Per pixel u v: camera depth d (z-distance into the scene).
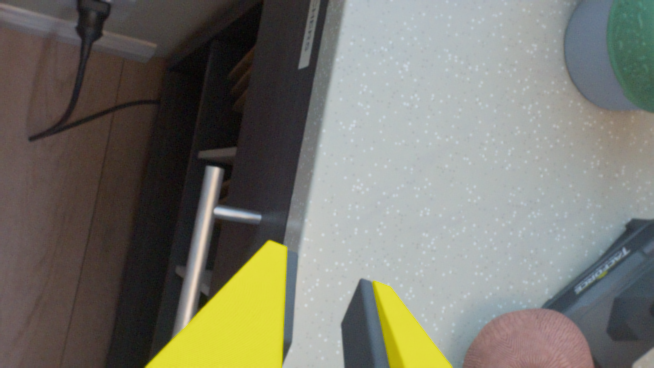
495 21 0.436
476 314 0.436
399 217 0.419
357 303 0.112
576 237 0.458
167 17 0.968
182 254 0.864
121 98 1.242
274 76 0.513
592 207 0.461
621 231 0.468
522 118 0.444
